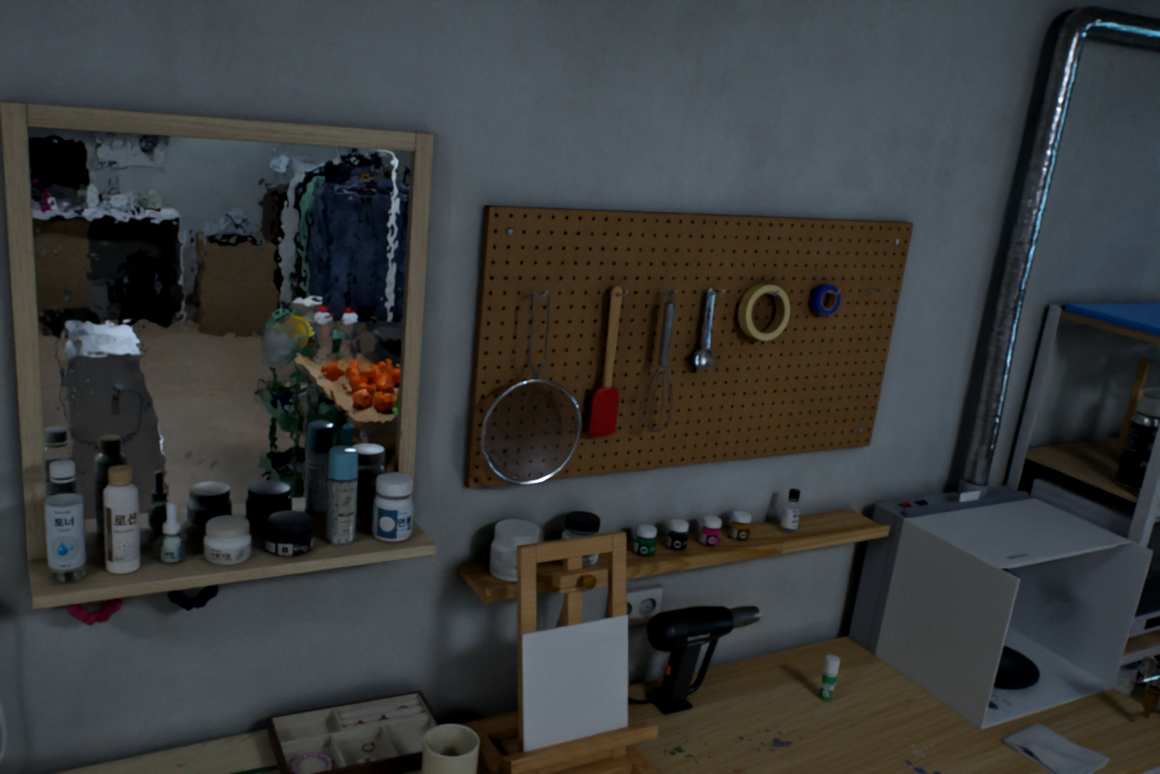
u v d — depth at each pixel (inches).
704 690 81.34
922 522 85.06
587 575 65.65
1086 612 89.60
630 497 76.79
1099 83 87.70
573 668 67.79
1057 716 82.91
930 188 81.92
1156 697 80.79
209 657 64.37
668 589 81.56
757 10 69.14
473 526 70.86
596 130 66.10
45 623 58.83
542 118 64.04
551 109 64.15
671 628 75.45
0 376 53.79
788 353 79.05
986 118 82.53
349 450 61.25
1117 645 87.27
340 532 61.99
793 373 79.94
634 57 65.81
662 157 69.09
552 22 62.43
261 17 54.54
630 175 68.33
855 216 79.00
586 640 68.08
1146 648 93.02
